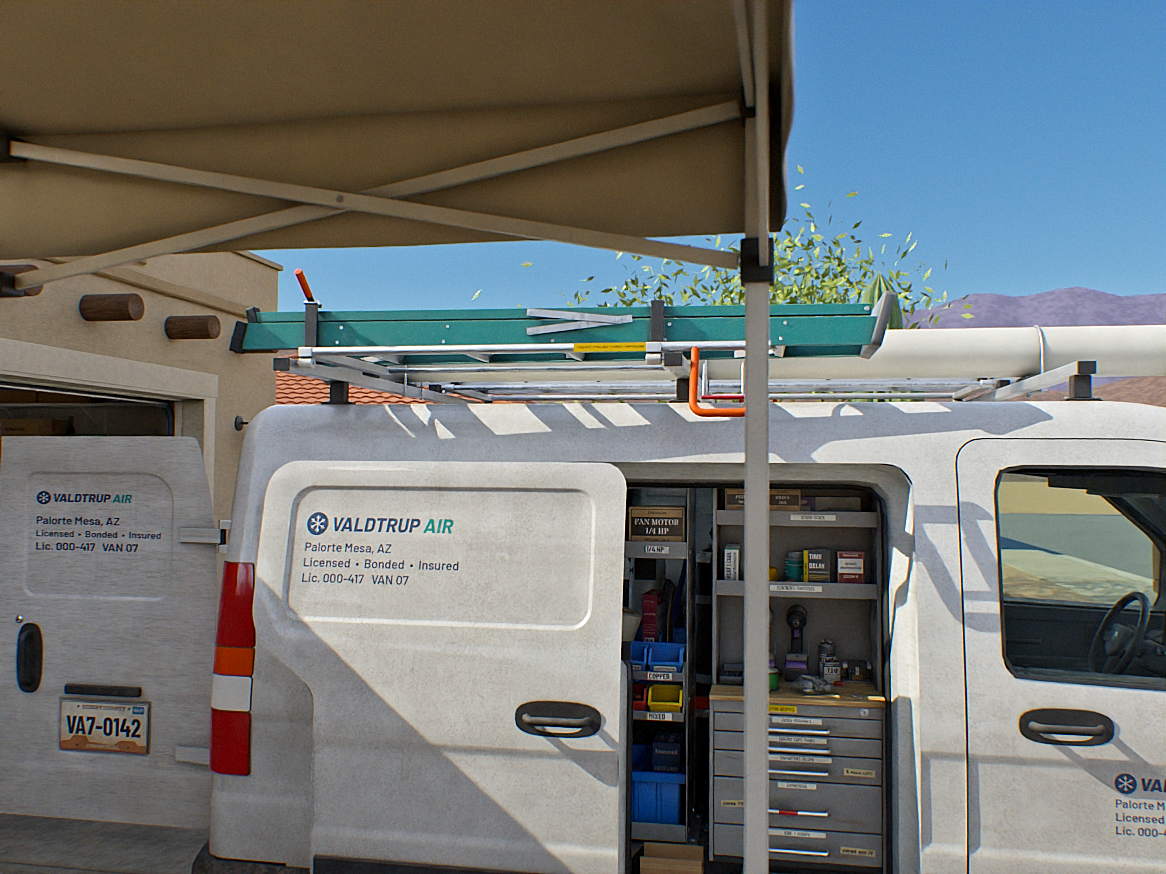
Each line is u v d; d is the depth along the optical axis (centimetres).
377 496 275.1
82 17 134.3
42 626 320.0
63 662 318.2
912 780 262.5
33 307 521.6
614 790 249.8
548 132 147.0
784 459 276.8
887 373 344.0
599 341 279.7
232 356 715.2
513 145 147.8
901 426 274.9
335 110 150.9
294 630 269.8
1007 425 270.1
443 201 149.7
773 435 279.9
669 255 138.4
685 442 283.4
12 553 322.9
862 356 299.5
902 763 265.8
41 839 452.3
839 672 305.2
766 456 134.9
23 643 316.4
